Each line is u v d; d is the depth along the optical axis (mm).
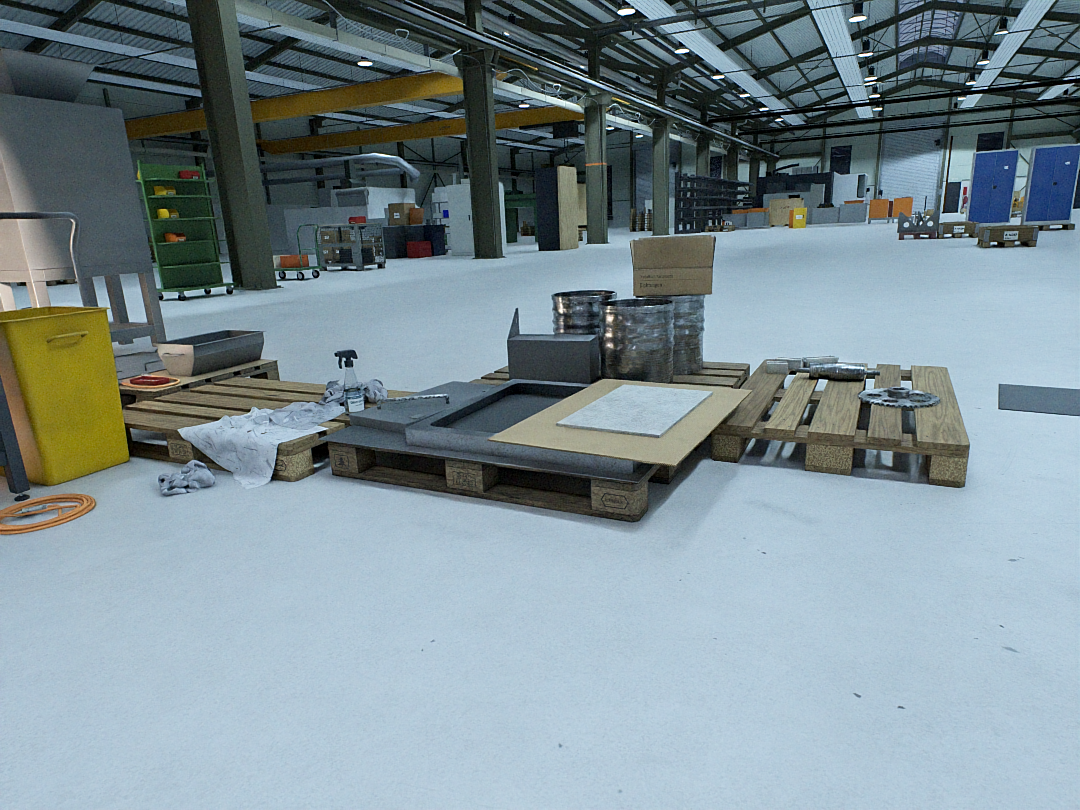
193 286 10000
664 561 1805
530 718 1259
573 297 3312
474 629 1542
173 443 2746
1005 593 1592
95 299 5734
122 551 2011
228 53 10142
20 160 4493
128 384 3513
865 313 5791
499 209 17366
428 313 7134
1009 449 2501
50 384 2520
